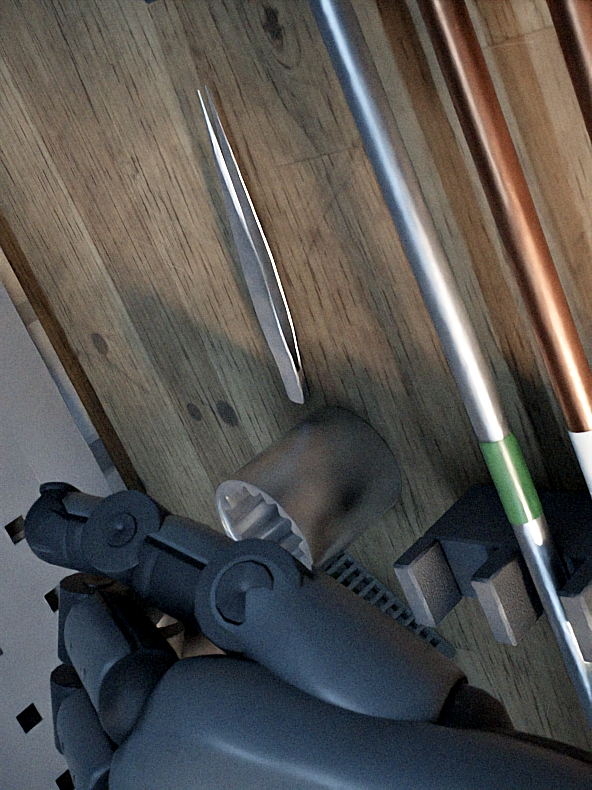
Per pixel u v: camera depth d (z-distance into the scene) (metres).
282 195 0.343
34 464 0.476
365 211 0.321
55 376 0.551
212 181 0.364
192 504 0.499
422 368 0.340
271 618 0.195
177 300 0.417
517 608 0.305
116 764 0.194
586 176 0.263
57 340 0.506
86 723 0.226
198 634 0.277
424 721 0.176
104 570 0.218
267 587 0.199
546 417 0.314
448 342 0.269
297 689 0.184
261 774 0.175
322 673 0.183
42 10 0.379
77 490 0.241
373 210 0.319
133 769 0.189
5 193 0.466
